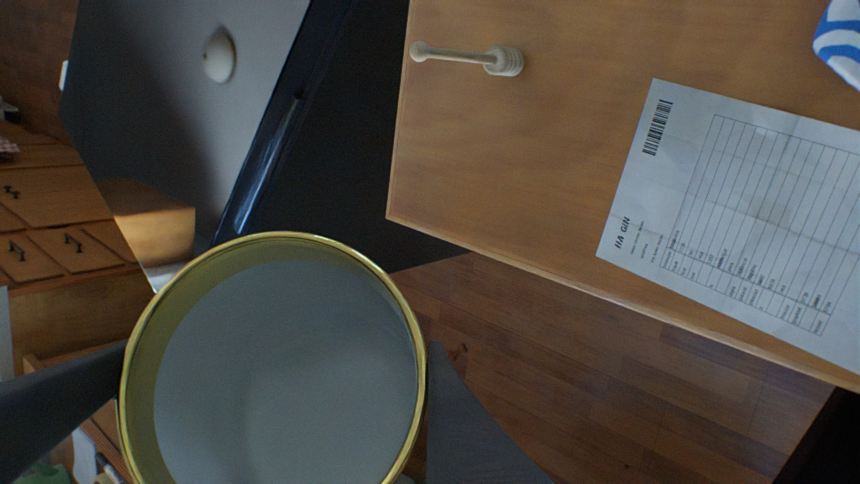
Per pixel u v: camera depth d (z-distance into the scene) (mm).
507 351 1624
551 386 1549
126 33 974
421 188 531
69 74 1151
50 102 3546
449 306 1735
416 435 150
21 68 3807
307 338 244
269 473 225
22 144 3147
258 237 171
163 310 168
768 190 354
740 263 370
